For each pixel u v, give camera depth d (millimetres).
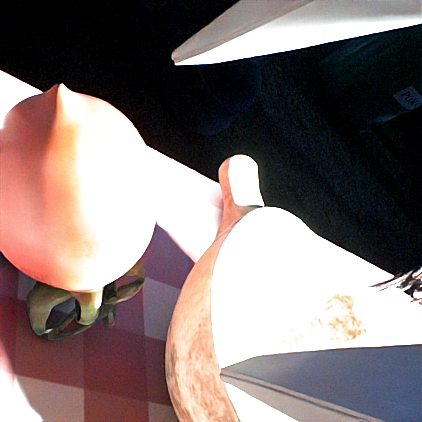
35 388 230
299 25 133
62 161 196
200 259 257
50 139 196
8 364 225
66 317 249
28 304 235
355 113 2958
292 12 122
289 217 291
